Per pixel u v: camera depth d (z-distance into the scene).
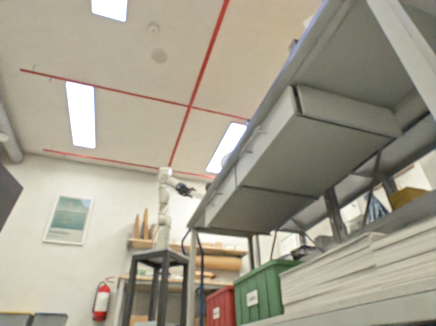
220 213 1.504
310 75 0.943
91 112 3.635
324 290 0.724
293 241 4.405
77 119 3.739
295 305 0.832
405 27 0.537
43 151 4.362
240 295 1.238
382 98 1.026
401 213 1.023
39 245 3.783
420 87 0.484
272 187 1.281
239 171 1.265
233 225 1.637
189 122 3.844
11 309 3.347
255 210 1.476
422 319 0.424
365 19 0.787
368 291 0.594
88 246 3.958
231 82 3.294
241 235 2.062
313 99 0.933
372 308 0.506
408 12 0.773
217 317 1.456
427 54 0.495
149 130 3.974
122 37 2.827
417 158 1.438
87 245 3.961
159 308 1.857
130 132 4.006
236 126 3.864
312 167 1.150
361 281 0.619
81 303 3.580
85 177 4.479
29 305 3.415
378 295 0.499
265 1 2.547
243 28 2.756
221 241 4.594
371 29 0.811
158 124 3.874
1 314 2.978
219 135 4.067
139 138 4.115
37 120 3.798
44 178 4.276
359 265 0.629
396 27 0.556
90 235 4.043
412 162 1.460
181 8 2.596
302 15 2.651
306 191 1.313
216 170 4.749
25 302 3.419
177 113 3.704
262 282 1.080
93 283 3.737
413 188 1.127
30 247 3.740
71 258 3.815
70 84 3.264
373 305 0.505
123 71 3.161
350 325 0.546
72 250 3.871
